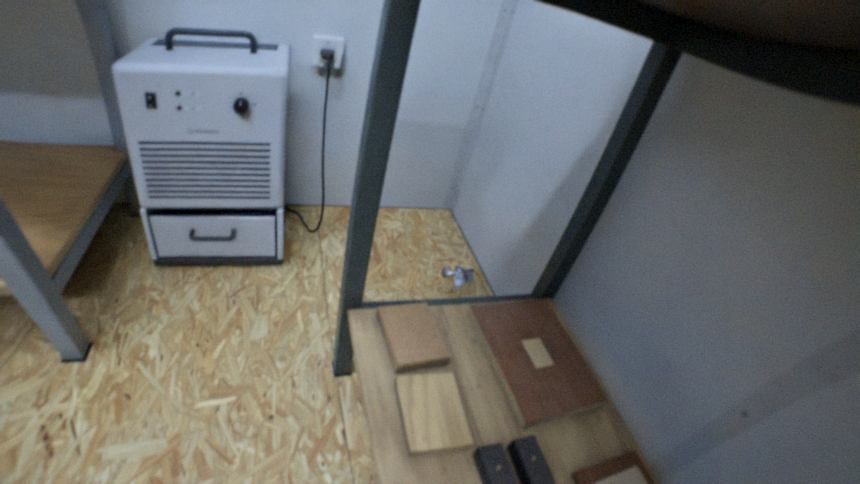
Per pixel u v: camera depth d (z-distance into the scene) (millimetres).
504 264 1074
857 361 354
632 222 652
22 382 630
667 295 579
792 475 402
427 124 1186
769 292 426
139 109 671
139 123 687
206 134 745
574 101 787
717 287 494
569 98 802
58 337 632
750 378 443
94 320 762
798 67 354
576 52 768
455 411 547
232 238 891
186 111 702
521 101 980
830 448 374
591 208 669
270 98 735
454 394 569
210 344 800
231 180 825
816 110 382
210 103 707
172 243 889
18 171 768
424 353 614
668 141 571
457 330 695
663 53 499
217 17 842
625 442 567
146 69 631
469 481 485
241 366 779
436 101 1143
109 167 851
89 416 613
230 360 783
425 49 1031
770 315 424
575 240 714
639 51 611
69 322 641
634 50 621
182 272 935
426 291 1073
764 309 431
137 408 648
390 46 418
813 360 383
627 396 647
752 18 258
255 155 805
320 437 702
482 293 1111
